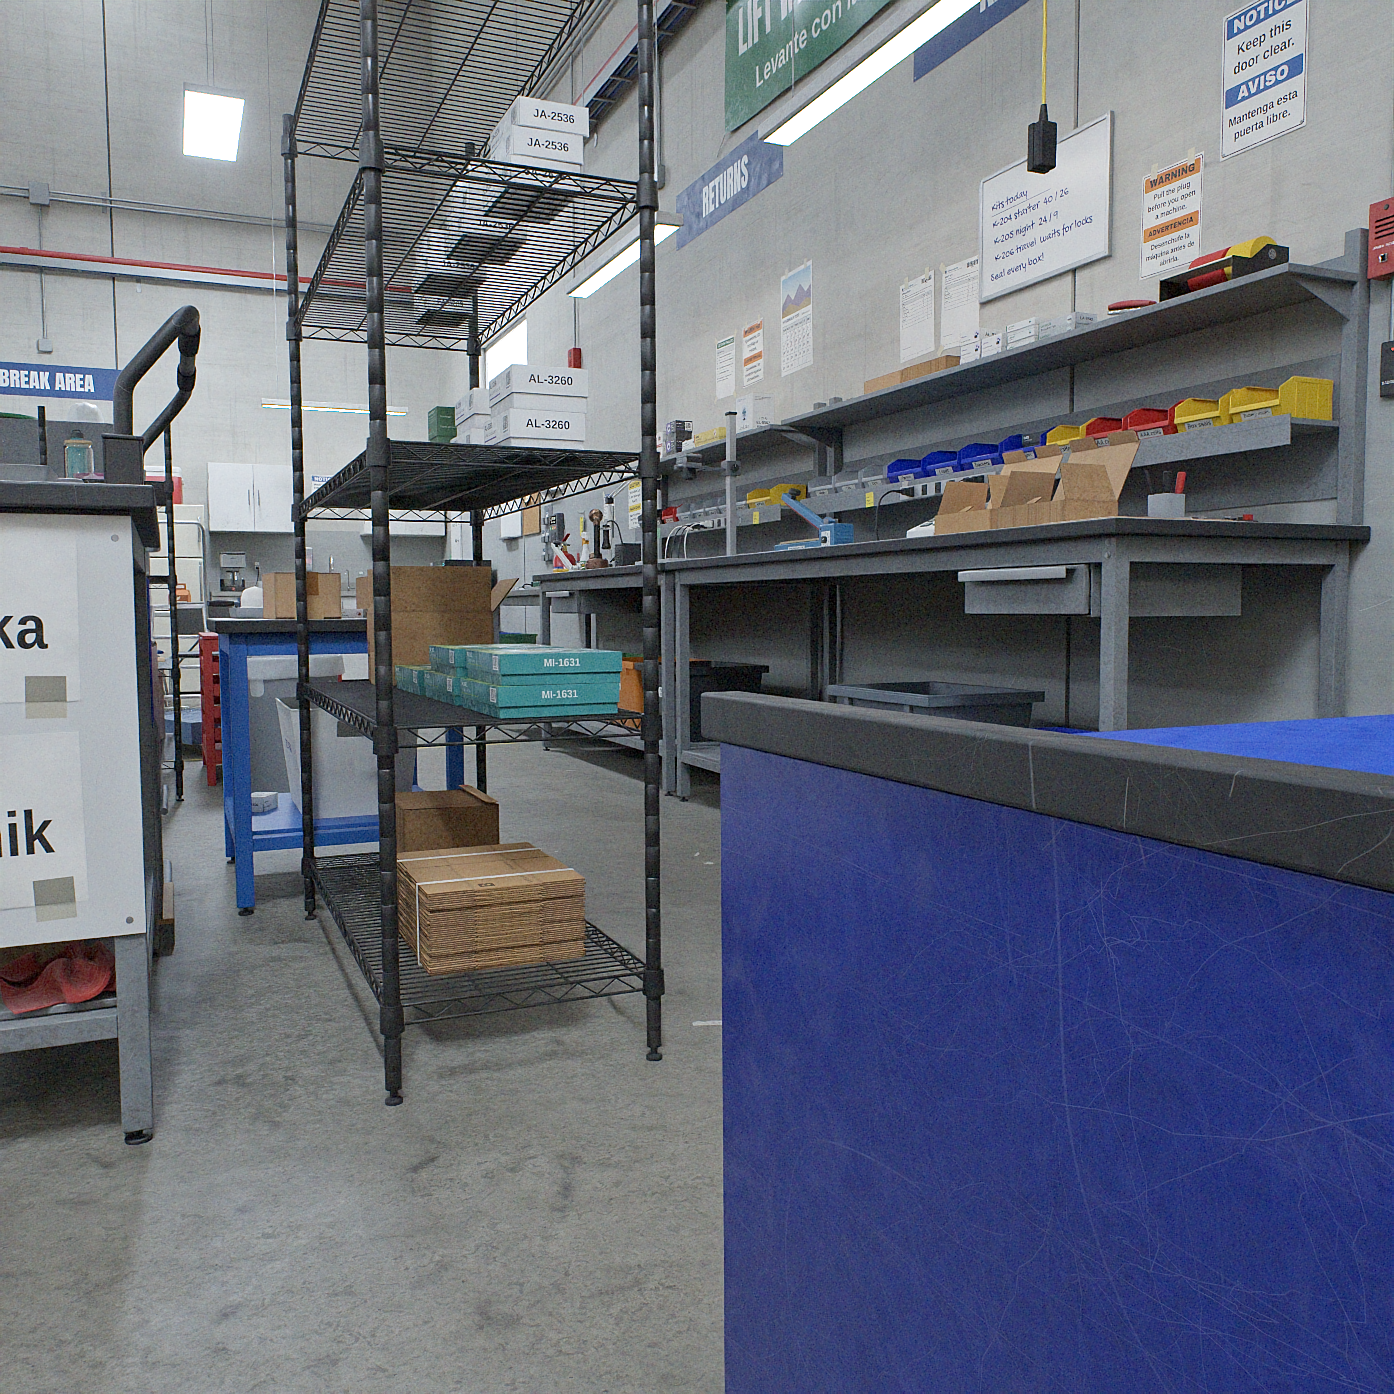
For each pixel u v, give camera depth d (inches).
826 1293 26.21
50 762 62.62
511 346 380.54
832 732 24.79
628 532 278.68
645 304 74.36
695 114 236.75
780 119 152.03
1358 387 106.02
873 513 181.36
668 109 249.06
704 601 240.32
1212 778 15.74
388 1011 70.19
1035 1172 19.60
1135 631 133.19
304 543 111.13
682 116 242.60
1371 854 13.68
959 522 118.75
